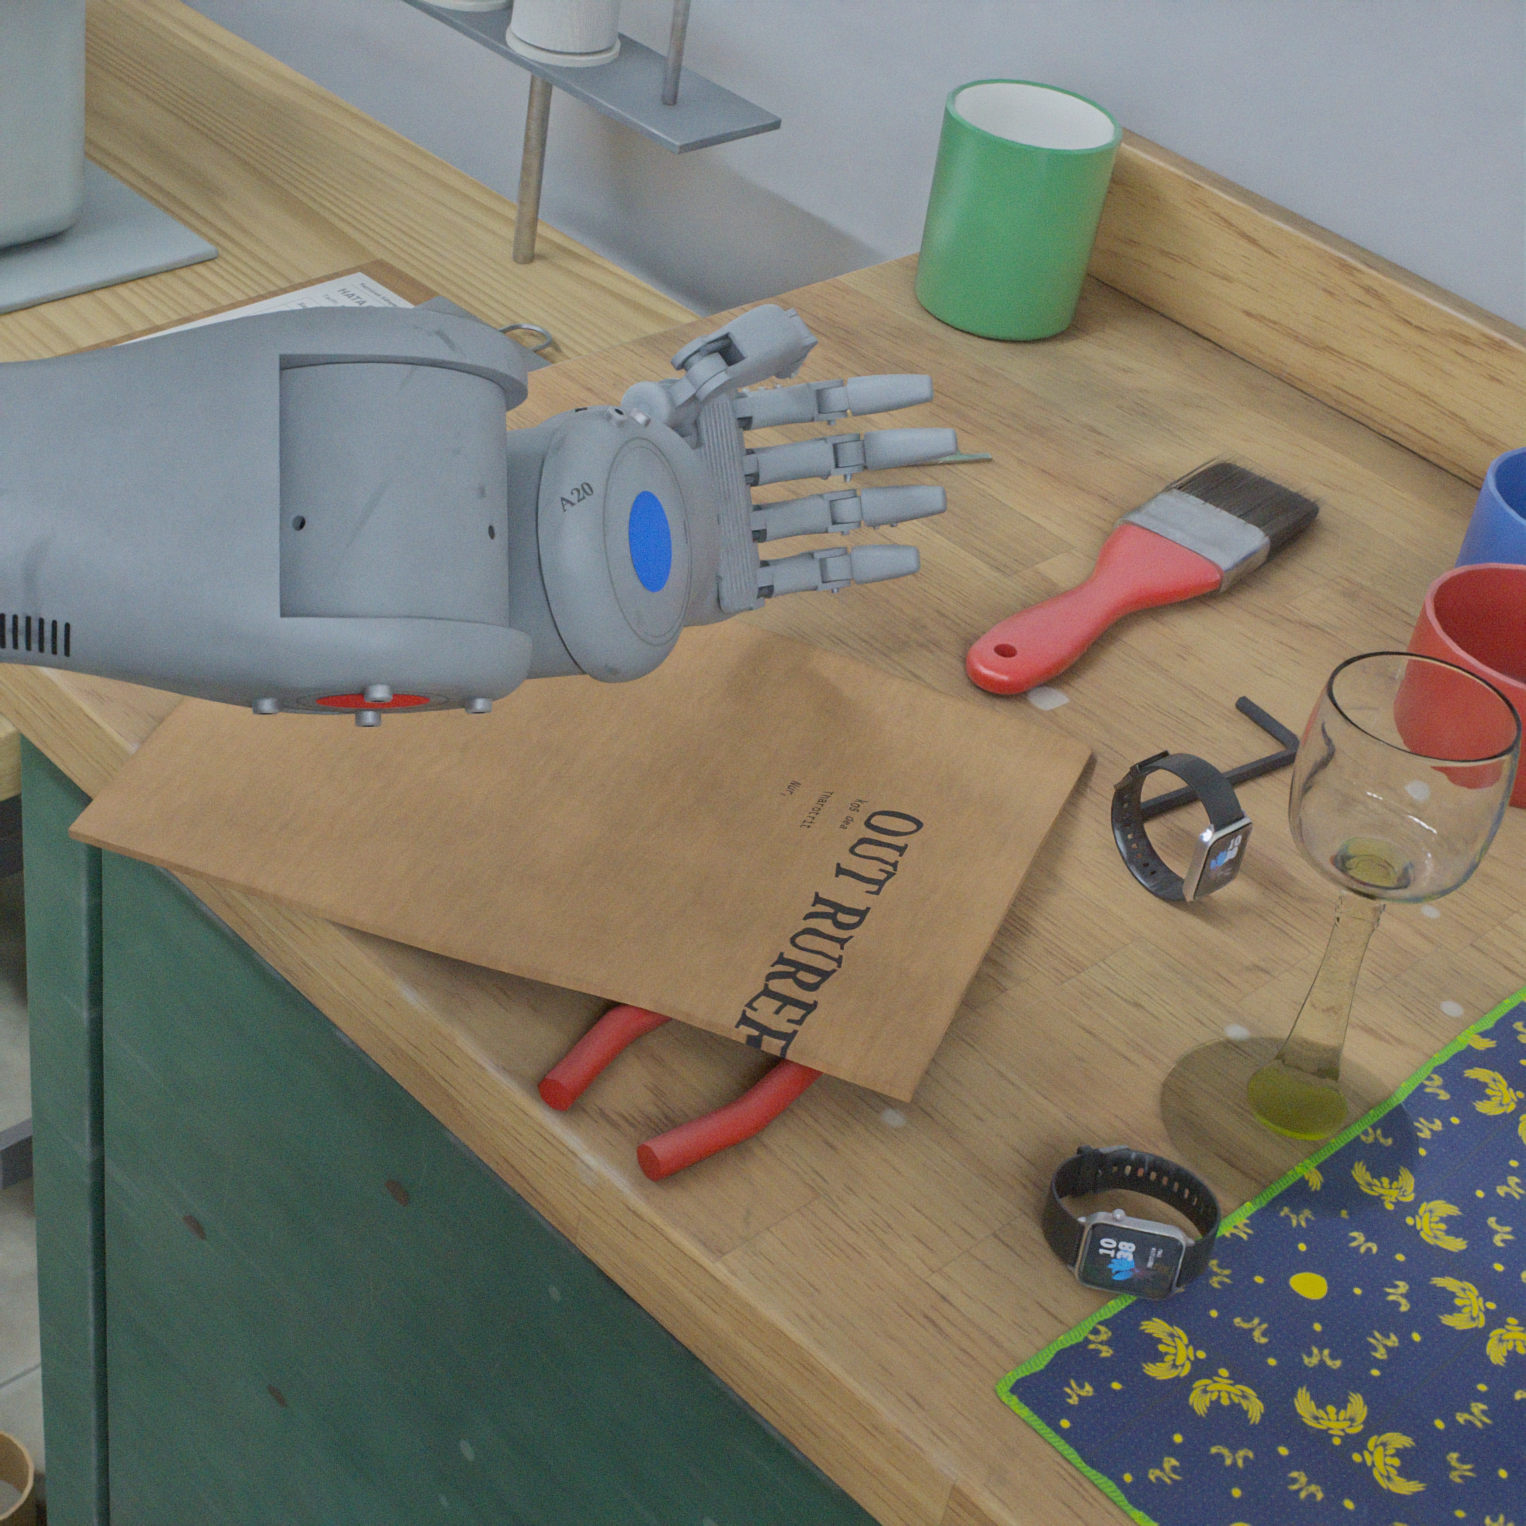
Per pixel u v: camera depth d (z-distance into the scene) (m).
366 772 0.852
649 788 0.867
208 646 0.652
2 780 1.058
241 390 0.652
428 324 0.666
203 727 0.862
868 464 0.941
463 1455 0.932
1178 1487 0.672
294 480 0.664
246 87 1.584
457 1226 0.878
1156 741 0.944
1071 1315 0.716
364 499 0.661
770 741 0.898
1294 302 1.171
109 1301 1.124
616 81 1.296
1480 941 0.876
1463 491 1.132
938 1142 0.763
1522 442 1.110
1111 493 1.085
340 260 1.417
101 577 0.646
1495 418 1.116
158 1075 1.009
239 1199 0.994
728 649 0.939
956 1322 0.708
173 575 0.646
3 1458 1.641
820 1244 0.724
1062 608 0.980
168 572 0.646
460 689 0.675
